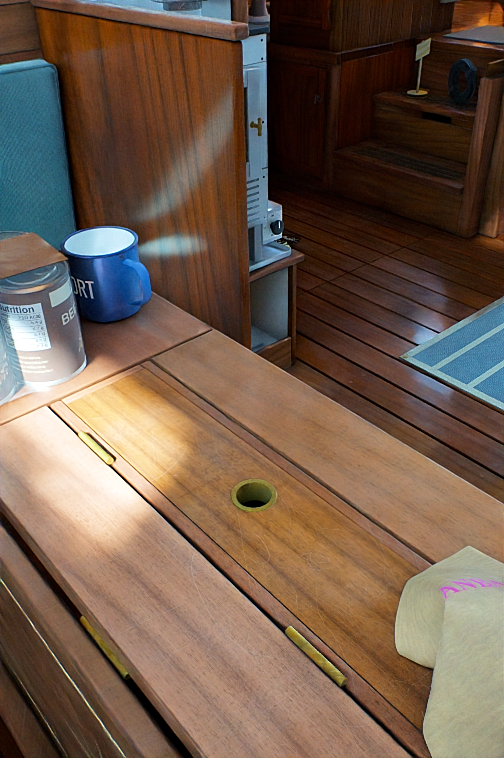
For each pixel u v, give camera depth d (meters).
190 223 1.280
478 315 2.255
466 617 0.408
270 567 0.514
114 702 0.455
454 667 0.395
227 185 1.149
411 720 0.416
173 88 1.157
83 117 1.432
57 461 0.618
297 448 0.623
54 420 0.667
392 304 2.341
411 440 1.759
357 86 3.035
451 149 2.944
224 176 1.146
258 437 0.640
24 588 0.533
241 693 0.433
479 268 2.542
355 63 2.968
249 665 0.449
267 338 2.055
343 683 0.433
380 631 0.467
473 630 0.402
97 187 1.507
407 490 0.575
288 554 0.523
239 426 0.652
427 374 2.000
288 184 3.335
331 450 0.619
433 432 1.784
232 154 1.107
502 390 1.917
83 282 0.786
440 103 2.946
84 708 0.515
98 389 0.708
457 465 1.678
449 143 2.940
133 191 1.395
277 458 0.613
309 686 0.436
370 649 0.456
